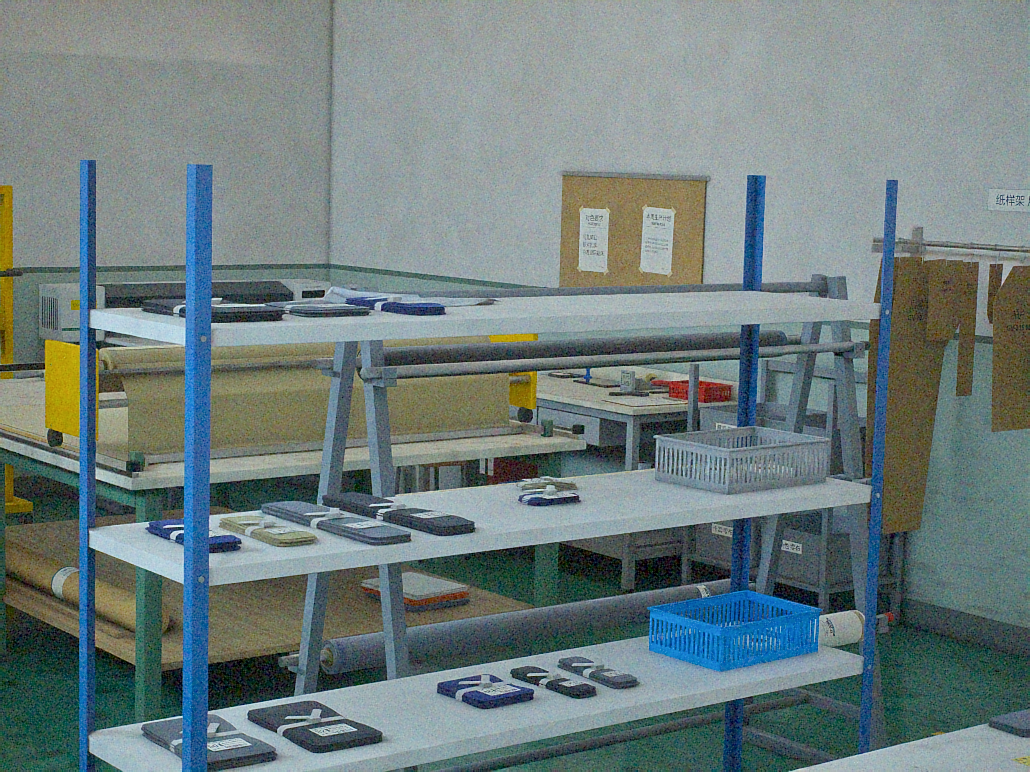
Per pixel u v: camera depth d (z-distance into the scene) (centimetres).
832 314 460.4
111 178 1024.0
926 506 773.5
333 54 1097.5
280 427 640.1
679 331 882.4
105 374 603.9
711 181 861.0
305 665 508.0
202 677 364.9
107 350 614.8
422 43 1029.0
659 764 594.4
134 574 726.2
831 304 465.6
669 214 881.9
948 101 754.6
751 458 500.2
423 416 675.2
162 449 614.1
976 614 756.4
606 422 835.9
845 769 318.0
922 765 321.3
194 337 356.0
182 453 610.6
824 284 582.0
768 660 475.8
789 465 473.1
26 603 675.6
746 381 511.5
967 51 746.1
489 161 988.1
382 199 1066.1
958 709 664.2
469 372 491.2
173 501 956.8
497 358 519.7
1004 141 734.5
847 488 474.1
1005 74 732.6
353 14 1079.5
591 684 451.2
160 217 1043.9
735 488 461.6
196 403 357.7
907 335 736.9
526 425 693.1
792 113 820.2
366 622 661.8
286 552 380.0
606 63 912.9
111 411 721.7
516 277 975.3
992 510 747.8
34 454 631.2
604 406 825.4
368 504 421.5
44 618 660.4
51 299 986.1
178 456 609.8
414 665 701.8
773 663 474.8
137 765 384.5
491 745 410.7
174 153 1044.9
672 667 468.4
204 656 364.6
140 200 1035.6
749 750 611.1
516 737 414.7
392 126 1054.9
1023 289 703.7
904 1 769.4
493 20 979.6
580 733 624.3
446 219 1019.9
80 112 1009.2
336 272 1106.5
